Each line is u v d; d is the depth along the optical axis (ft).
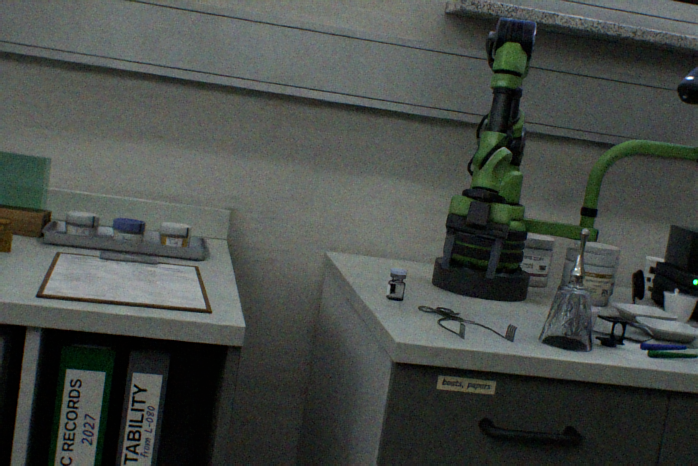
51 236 5.312
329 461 5.600
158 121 6.353
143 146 6.360
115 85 6.273
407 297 5.350
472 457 4.532
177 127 6.380
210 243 6.189
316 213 6.625
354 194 6.652
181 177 6.432
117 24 6.080
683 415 4.691
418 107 6.491
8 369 4.300
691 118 6.842
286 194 6.570
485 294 5.645
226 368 4.259
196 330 4.111
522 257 5.824
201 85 6.367
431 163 6.715
